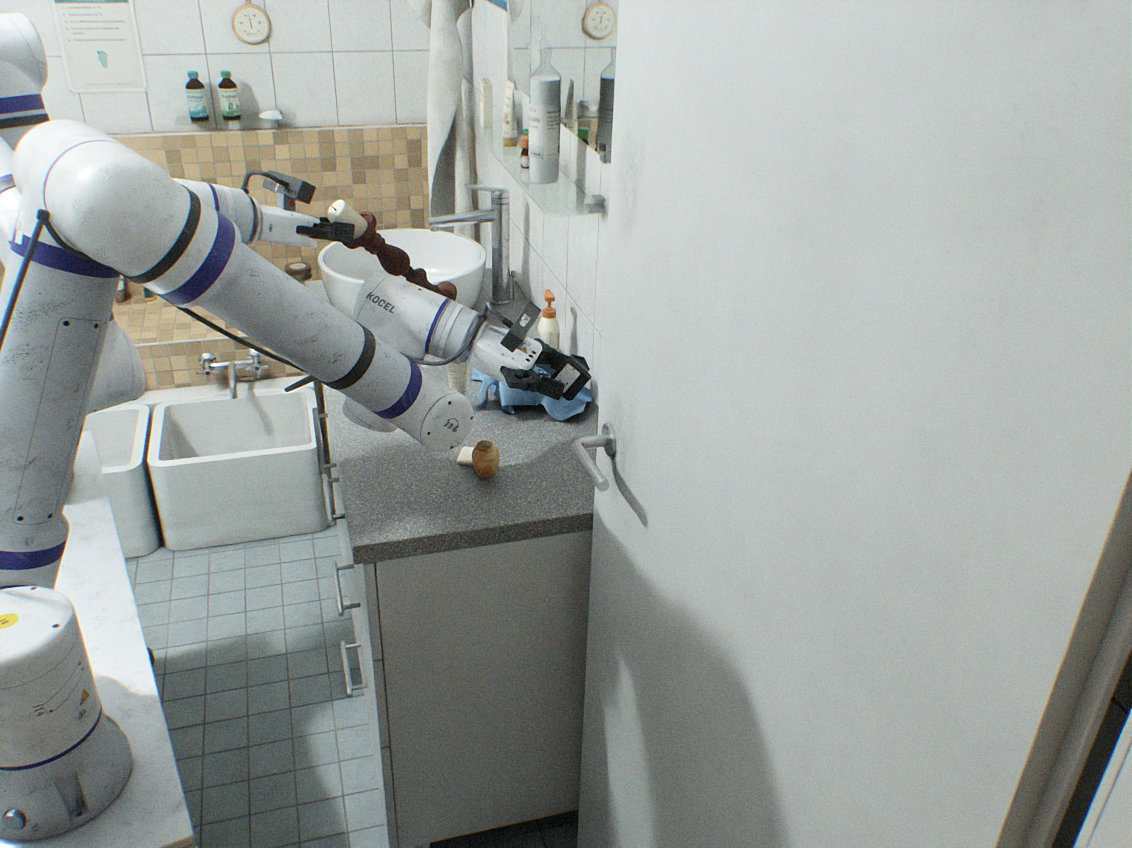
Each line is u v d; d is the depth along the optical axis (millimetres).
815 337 936
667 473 1332
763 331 1030
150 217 1129
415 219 3649
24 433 1282
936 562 807
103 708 1502
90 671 1317
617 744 1711
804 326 952
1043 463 681
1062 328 649
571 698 1920
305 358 1369
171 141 3290
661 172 1221
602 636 1711
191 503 2911
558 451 1889
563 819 2183
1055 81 628
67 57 3118
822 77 870
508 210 2403
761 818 1192
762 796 1181
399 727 1830
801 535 1011
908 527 837
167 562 2931
